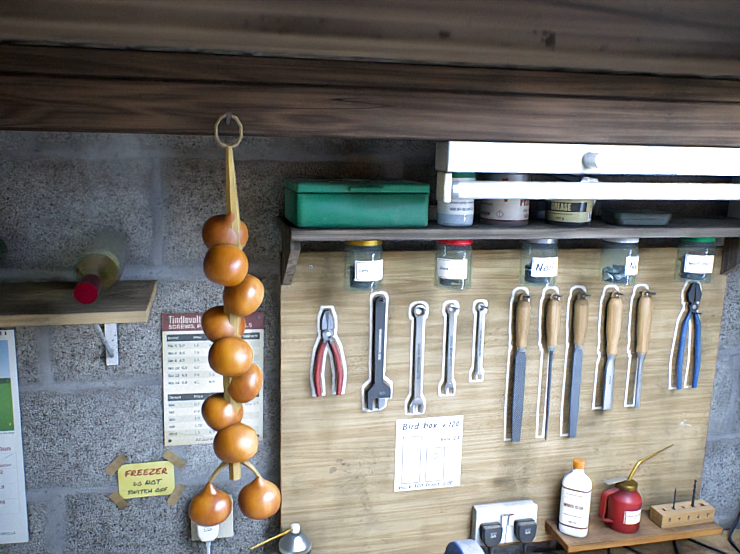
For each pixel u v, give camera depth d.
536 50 0.190
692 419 1.654
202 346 1.412
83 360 1.369
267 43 0.189
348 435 1.462
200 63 0.869
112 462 1.416
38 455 1.384
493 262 1.460
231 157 0.867
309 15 0.168
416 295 1.436
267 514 0.948
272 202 1.391
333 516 1.491
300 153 1.383
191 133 0.880
